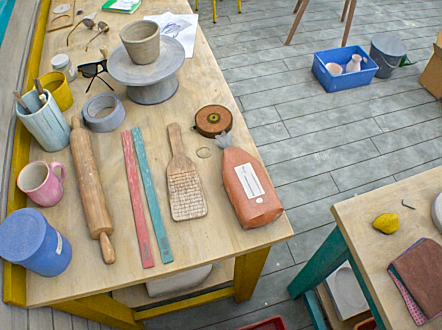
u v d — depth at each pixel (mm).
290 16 2695
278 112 2039
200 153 796
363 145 1875
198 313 1376
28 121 703
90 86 921
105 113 885
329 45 2445
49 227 565
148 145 815
